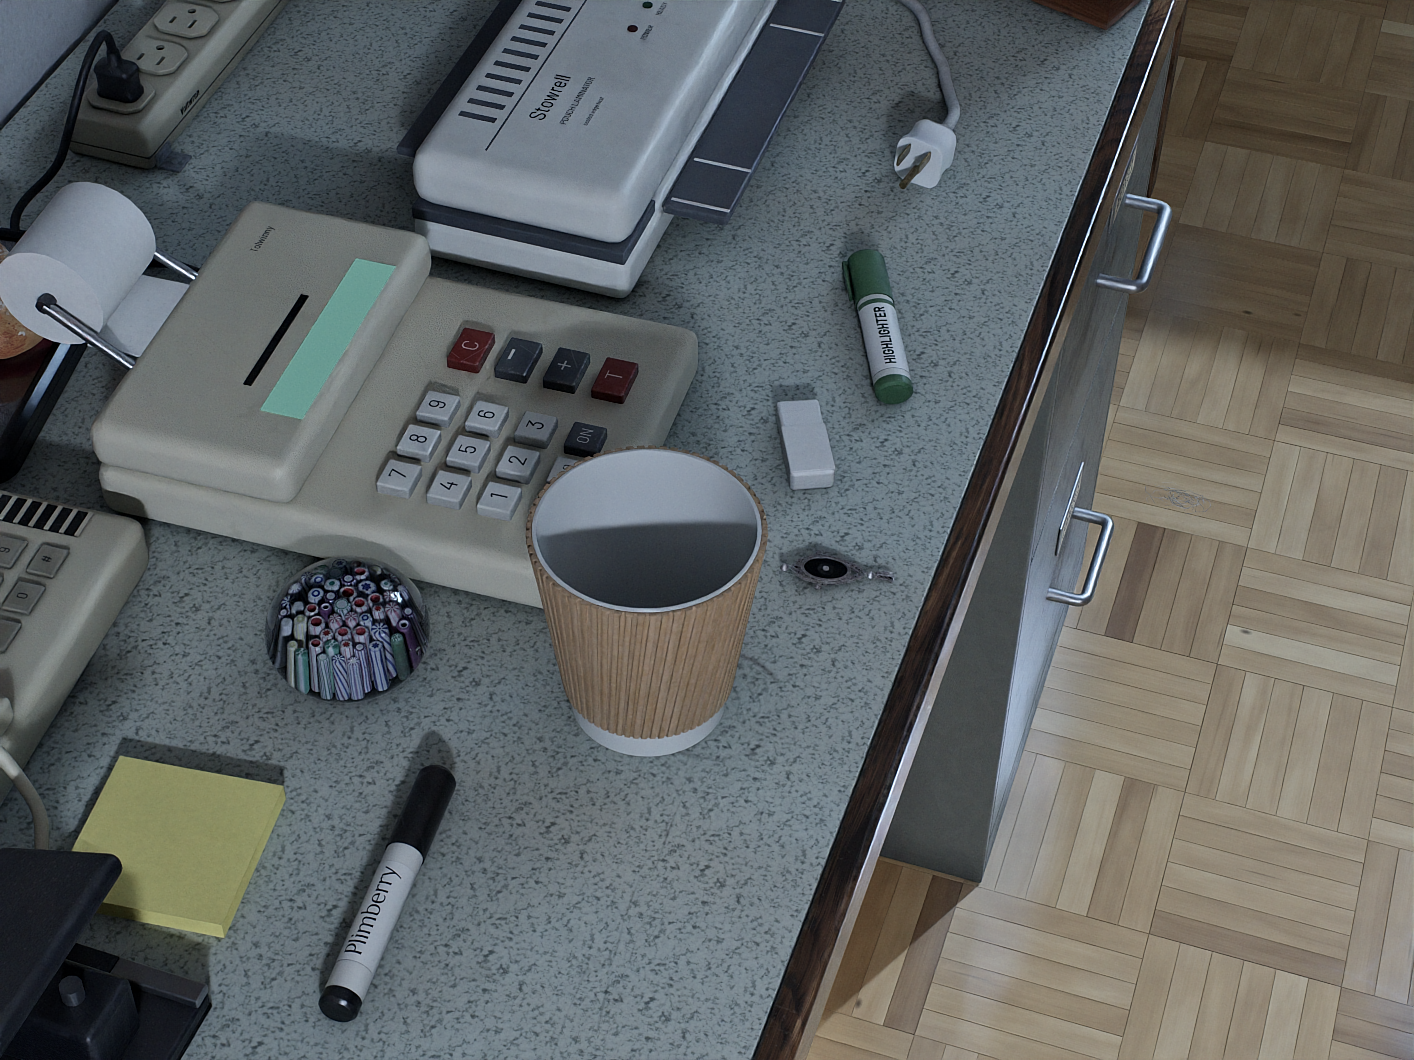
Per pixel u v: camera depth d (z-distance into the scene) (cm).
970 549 119.7
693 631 102.8
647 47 136.8
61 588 112.2
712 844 106.8
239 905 104.3
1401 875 200.5
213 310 122.0
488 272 134.1
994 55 149.3
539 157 129.6
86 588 112.2
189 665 113.7
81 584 112.3
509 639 115.1
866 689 113.2
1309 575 224.3
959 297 133.1
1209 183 265.4
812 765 110.0
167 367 119.0
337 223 127.0
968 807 193.1
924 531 120.5
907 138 138.4
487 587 115.5
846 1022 189.9
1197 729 211.2
